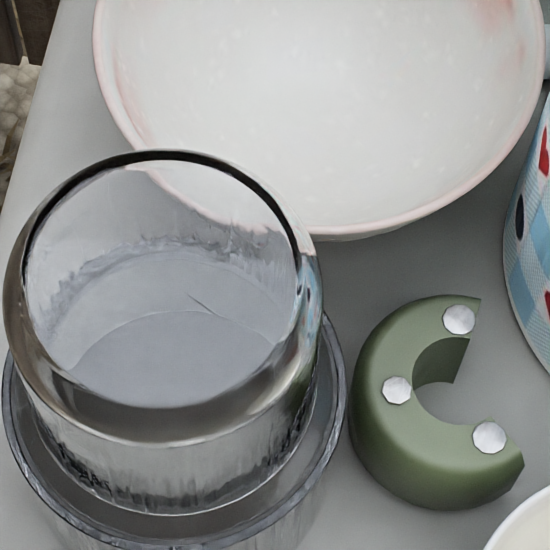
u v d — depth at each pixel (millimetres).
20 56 1272
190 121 414
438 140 411
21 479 395
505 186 436
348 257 425
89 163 436
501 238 429
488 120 394
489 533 391
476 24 409
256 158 420
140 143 366
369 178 415
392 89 428
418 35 424
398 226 365
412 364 375
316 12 432
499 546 353
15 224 428
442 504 382
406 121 422
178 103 413
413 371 385
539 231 375
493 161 366
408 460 366
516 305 410
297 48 434
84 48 453
